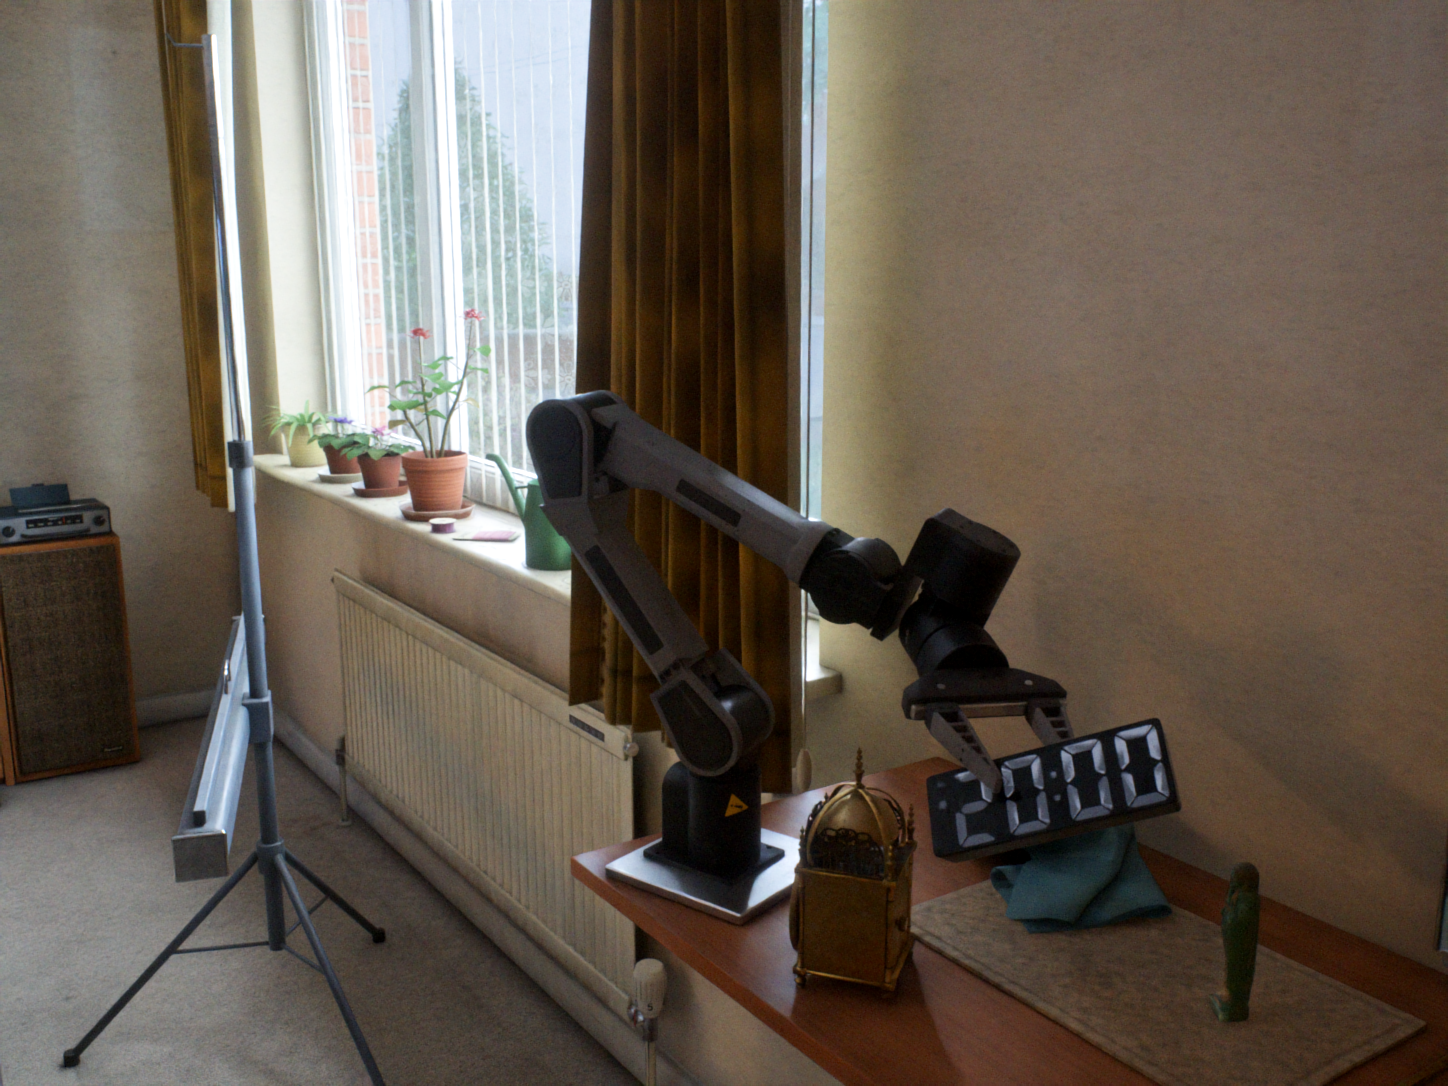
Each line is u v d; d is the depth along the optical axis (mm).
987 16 1322
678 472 1124
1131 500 1249
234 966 2535
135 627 3766
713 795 1161
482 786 2454
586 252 1651
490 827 2445
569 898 2206
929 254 1428
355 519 3020
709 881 1163
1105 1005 983
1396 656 1057
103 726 3473
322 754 3400
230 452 2091
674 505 1539
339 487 2942
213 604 3875
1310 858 1140
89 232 3530
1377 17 1009
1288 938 1087
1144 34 1178
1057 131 1269
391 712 2803
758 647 1460
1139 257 1210
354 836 3101
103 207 3538
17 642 3331
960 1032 956
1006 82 1313
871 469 1547
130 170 3558
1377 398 1044
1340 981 1022
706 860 1176
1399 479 1038
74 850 3029
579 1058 2245
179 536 3789
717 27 1385
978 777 918
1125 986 1009
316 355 3411
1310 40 1054
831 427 1597
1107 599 1286
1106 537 1279
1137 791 866
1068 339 1288
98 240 3545
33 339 3500
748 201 1371
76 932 2663
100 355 3595
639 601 1164
